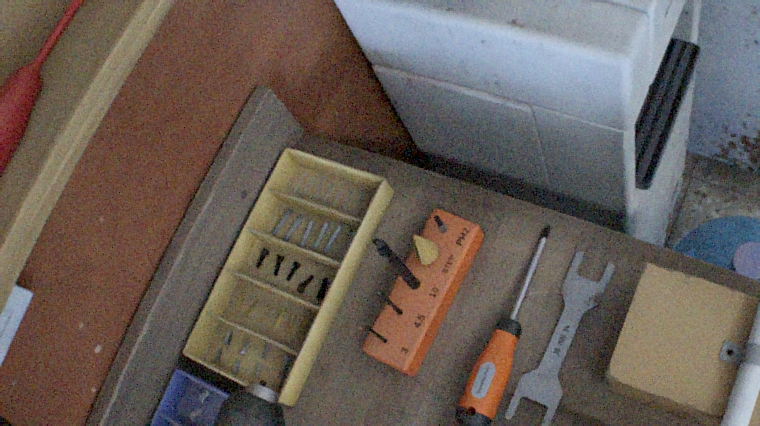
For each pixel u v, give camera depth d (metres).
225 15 0.595
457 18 0.655
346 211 0.709
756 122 1.333
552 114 0.754
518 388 0.631
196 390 0.678
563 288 0.651
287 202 0.719
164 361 0.650
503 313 0.657
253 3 0.622
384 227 0.700
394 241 0.694
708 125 1.418
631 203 0.907
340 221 0.704
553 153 0.844
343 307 0.682
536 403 0.629
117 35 0.395
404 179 0.712
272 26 0.661
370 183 0.706
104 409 0.592
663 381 0.553
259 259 0.702
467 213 0.691
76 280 0.538
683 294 0.570
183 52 0.565
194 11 0.558
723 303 0.563
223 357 0.684
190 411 0.673
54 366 0.541
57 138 0.379
